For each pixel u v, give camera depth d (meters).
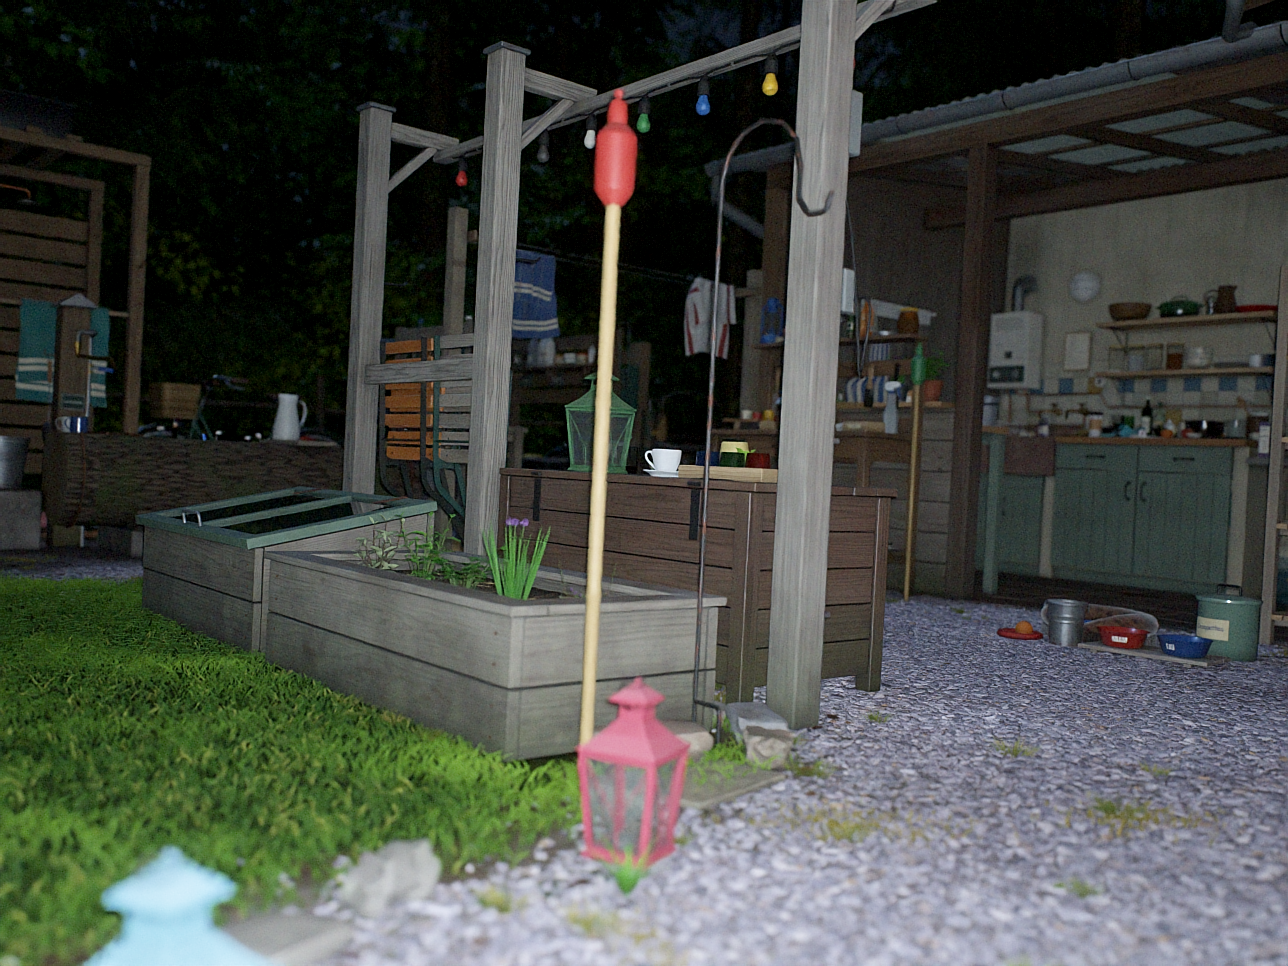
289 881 1.542
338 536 3.294
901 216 7.493
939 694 3.117
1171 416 7.346
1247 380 6.997
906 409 5.997
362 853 1.664
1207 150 6.667
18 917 1.355
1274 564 4.548
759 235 6.880
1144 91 5.067
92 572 4.966
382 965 1.297
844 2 2.589
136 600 4.046
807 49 2.612
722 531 2.851
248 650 3.159
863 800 2.051
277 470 6.154
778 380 6.463
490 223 3.618
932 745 2.541
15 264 6.942
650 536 3.061
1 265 6.895
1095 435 7.114
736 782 2.078
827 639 2.985
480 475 3.618
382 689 2.557
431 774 2.013
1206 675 3.679
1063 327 7.939
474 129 42.207
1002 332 8.086
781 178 6.733
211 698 2.538
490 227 3.617
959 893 1.631
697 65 3.366
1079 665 3.787
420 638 2.438
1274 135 6.419
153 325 11.528
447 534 5.450
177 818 1.733
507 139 3.622
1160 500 6.784
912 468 5.482
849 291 2.635
